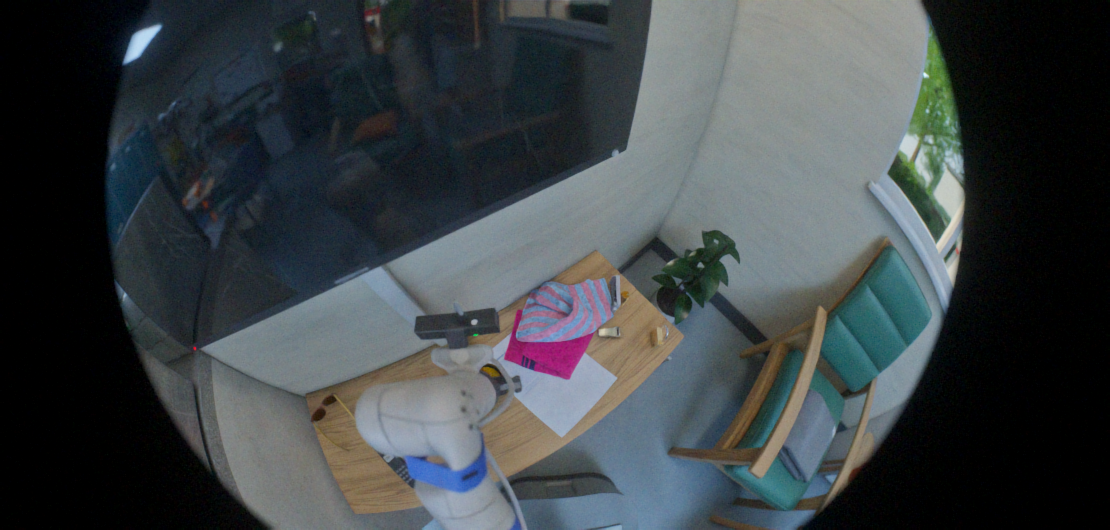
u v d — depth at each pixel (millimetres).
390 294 349
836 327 319
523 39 202
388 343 451
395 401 120
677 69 503
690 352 911
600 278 732
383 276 320
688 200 1077
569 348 545
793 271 636
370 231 218
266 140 112
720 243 714
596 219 674
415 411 114
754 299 842
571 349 542
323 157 153
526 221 484
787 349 523
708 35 507
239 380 155
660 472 483
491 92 217
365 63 139
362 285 324
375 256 237
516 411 447
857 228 344
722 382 748
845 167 373
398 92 168
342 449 267
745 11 505
